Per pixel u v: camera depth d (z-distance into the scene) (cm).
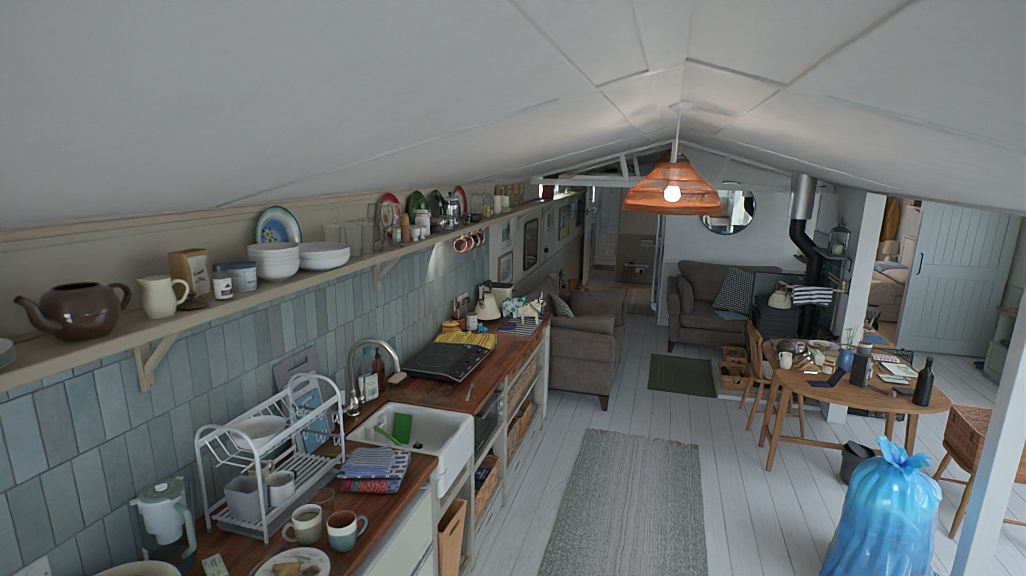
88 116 60.6
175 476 158.8
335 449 210.0
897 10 56.6
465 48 71.0
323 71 65.7
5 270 114.0
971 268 560.2
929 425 424.4
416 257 301.6
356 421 232.5
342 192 216.4
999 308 505.4
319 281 184.2
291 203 196.2
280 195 175.3
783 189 469.4
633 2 66.7
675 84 146.0
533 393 404.0
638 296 812.5
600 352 422.7
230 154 97.7
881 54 70.9
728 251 630.8
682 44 97.8
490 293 381.6
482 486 275.1
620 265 905.6
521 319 385.4
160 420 152.4
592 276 951.2
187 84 58.6
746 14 74.8
